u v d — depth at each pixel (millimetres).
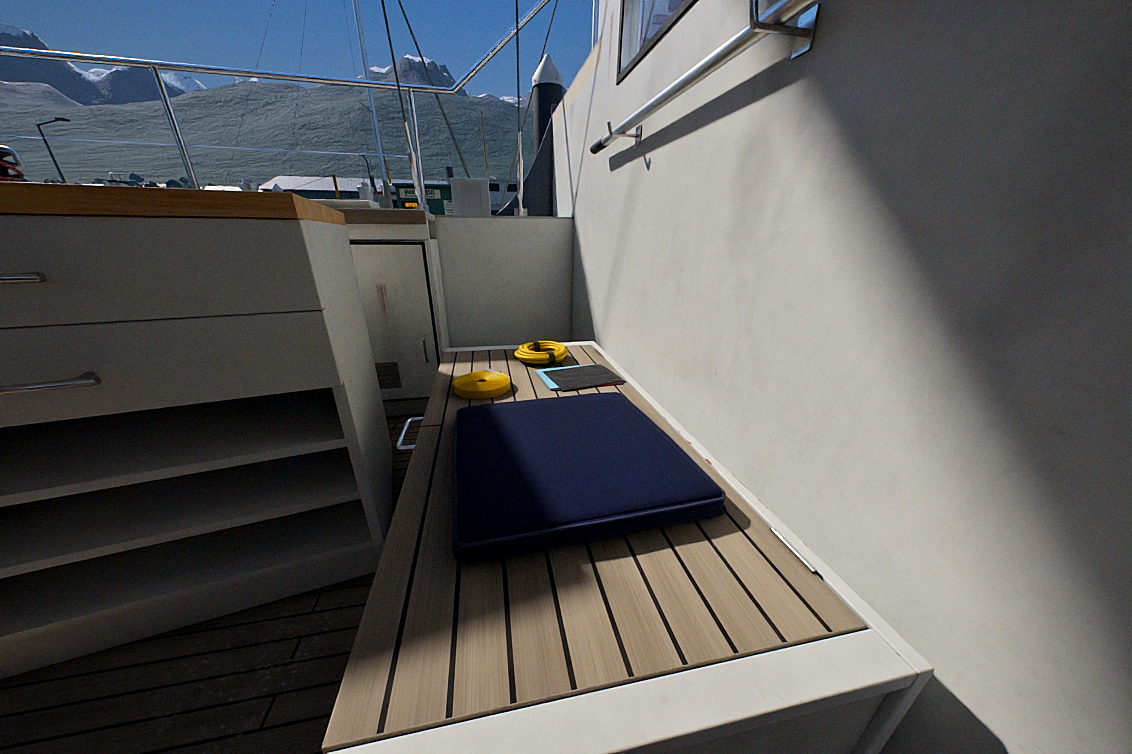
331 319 672
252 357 604
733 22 602
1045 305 289
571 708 314
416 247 1367
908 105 370
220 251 541
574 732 299
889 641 368
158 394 576
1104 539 269
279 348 614
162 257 520
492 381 944
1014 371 309
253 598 814
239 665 711
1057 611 295
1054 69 276
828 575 438
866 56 405
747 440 643
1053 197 281
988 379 325
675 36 772
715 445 738
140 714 638
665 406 941
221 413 832
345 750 288
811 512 522
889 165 391
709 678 336
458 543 441
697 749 335
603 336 1405
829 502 492
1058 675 297
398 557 458
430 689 326
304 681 686
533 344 1210
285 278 582
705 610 397
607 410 757
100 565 776
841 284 453
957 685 365
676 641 366
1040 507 300
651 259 958
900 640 369
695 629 377
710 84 671
